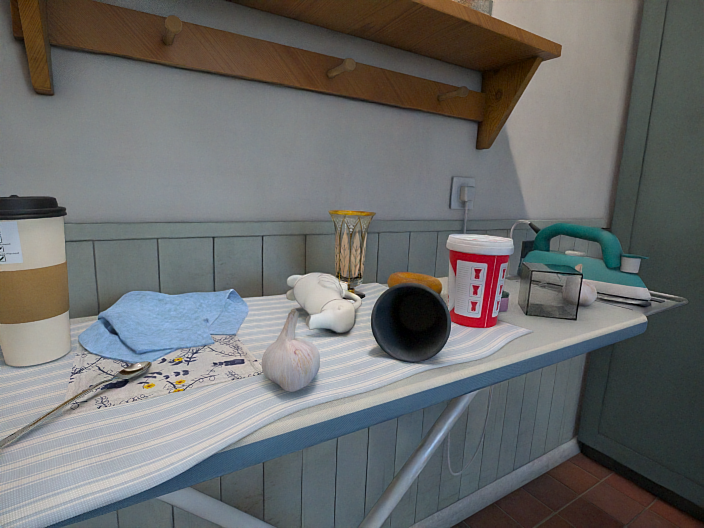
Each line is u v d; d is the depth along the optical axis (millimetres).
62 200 602
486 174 1085
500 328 559
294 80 739
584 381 1604
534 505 1361
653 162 1330
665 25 1274
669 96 1278
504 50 847
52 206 389
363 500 1049
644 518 1315
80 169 607
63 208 397
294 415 326
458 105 962
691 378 1273
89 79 593
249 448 297
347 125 835
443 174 1002
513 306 680
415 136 934
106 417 311
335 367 417
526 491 1431
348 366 420
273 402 343
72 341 457
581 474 1524
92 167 615
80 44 564
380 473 1064
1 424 295
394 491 610
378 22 733
